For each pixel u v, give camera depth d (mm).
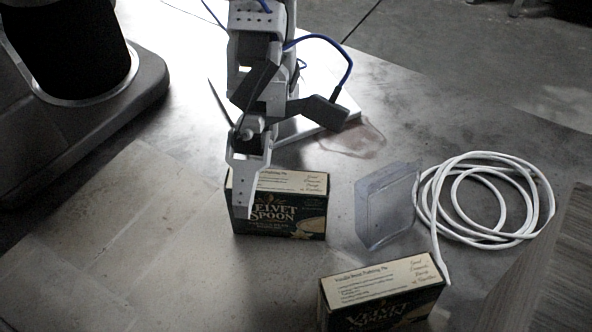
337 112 428
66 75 586
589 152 590
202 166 594
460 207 544
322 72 681
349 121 635
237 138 402
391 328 454
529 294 289
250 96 433
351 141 612
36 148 533
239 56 422
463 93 664
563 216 306
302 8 2366
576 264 283
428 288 392
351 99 644
